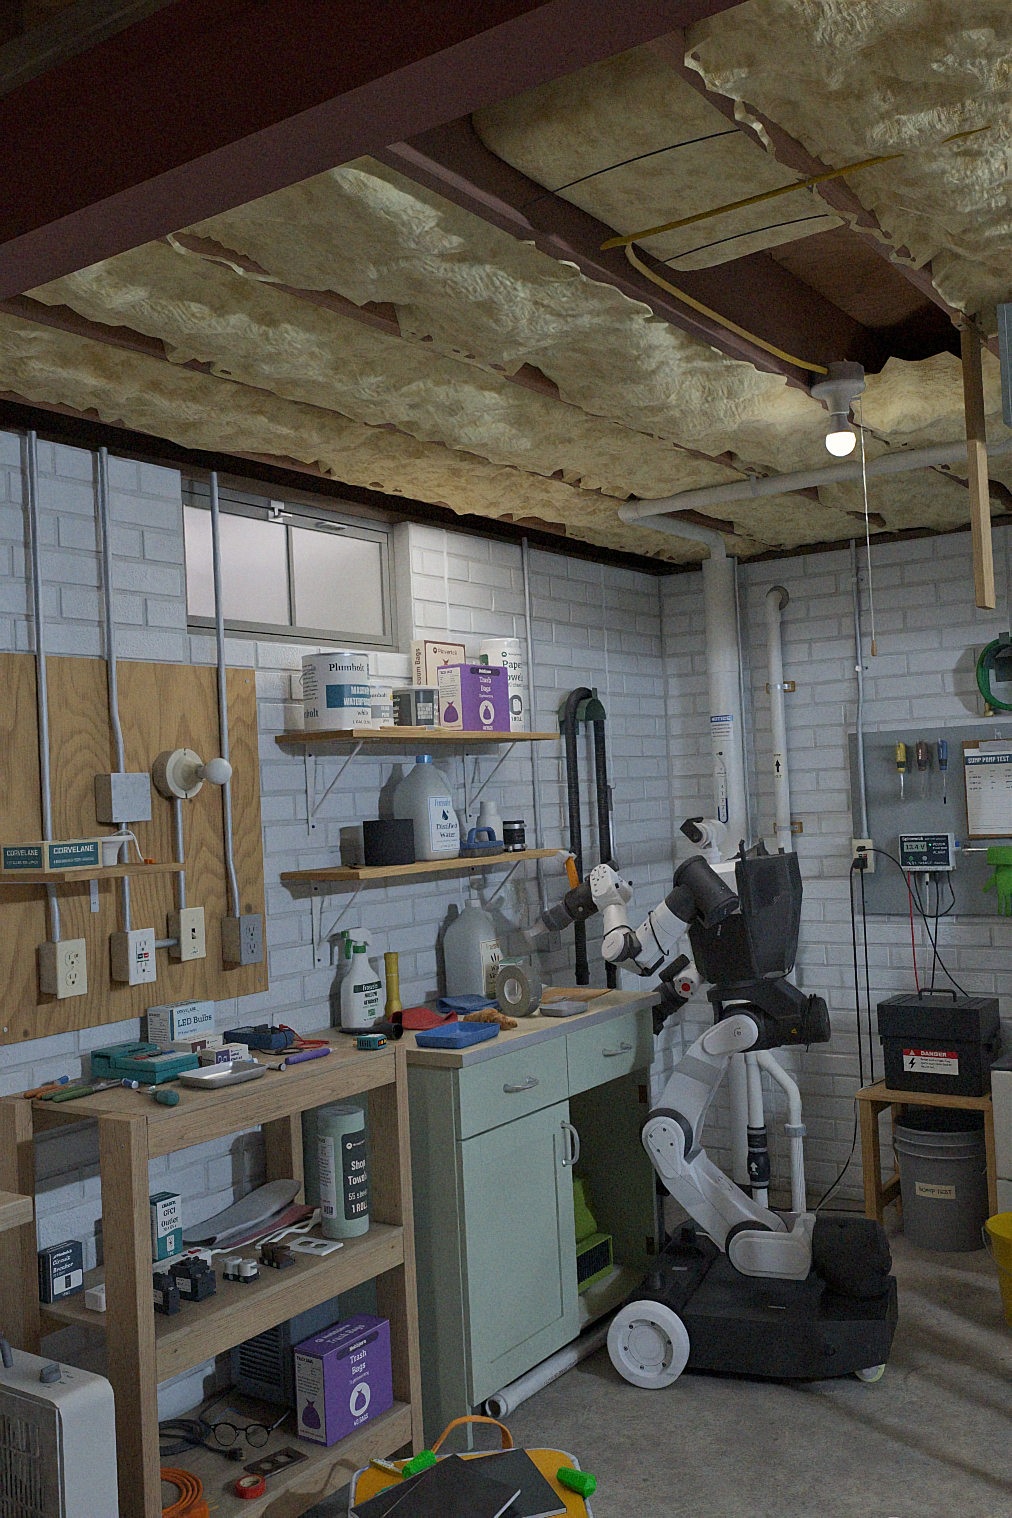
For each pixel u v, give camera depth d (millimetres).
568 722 4381
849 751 4655
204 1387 3069
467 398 2778
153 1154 2444
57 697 2815
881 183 1913
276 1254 2768
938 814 4484
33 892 2742
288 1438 2858
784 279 2803
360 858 3607
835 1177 4718
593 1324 3623
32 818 2750
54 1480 2117
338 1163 2937
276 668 3385
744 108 1673
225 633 3327
